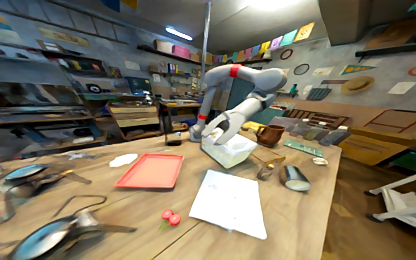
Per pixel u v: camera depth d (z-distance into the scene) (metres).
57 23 1.659
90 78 2.243
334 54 1.899
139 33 2.256
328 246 0.690
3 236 0.205
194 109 4.286
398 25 1.317
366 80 1.707
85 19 1.818
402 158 1.525
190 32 2.234
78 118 1.066
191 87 3.645
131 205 0.278
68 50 1.902
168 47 2.457
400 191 1.206
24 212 0.243
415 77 1.438
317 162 0.531
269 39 2.213
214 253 0.209
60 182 0.320
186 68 3.197
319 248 0.230
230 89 3.963
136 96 2.462
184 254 0.204
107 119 2.486
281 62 2.529
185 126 2.026
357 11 1.143
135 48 2.354
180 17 1.787
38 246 0.145
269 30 1.910
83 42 1.936
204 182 0.349
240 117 0.262
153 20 1.941
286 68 2.489
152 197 0.302
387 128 1.709
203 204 0.285
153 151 0.512
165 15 1.773
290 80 2.496
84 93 1.946
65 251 0.184
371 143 1.570
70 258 0.187
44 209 0.252
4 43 1.562
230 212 0.277
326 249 0.676
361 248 0.696
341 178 1.324
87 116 1.121
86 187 0.312
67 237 0.163
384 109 1.681
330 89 2.027
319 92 2.146
